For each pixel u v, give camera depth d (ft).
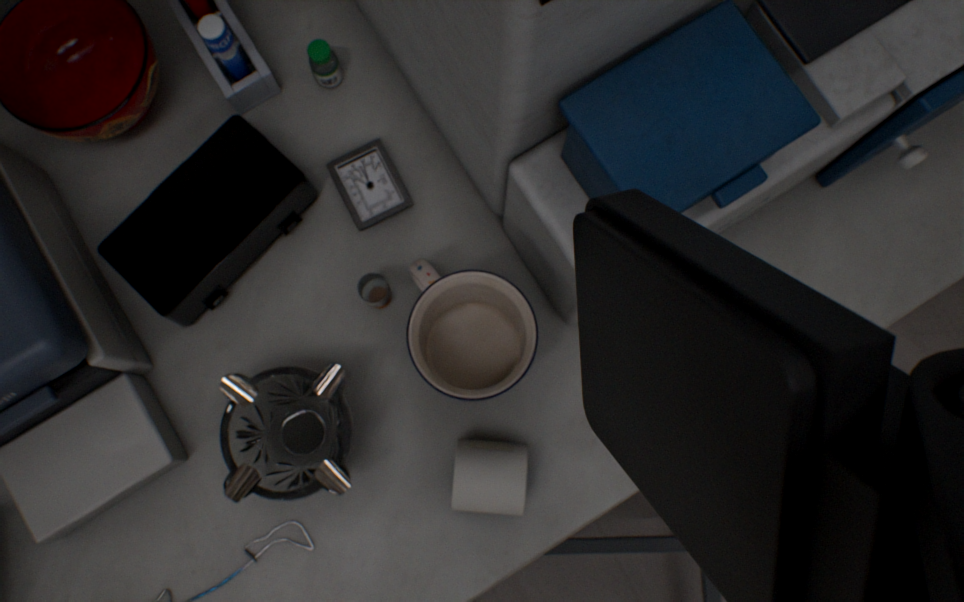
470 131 1.621
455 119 1.692
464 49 1.300
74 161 1.985
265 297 1.919
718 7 1.332
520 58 1.119
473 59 1.283
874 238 1.932
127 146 1.991
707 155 1.285
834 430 0.175
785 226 1.939
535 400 1.870
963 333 4.852
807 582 0.197
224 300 1.919
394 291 1.919
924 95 1.483
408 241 1.941
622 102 1.303
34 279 1.533
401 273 1.927
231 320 1.910
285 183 1.823
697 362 0.212
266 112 2.003
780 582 0.201
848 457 0.173
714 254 0.216
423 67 1.691
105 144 1.992
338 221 1.951
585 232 0.267
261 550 1.810
